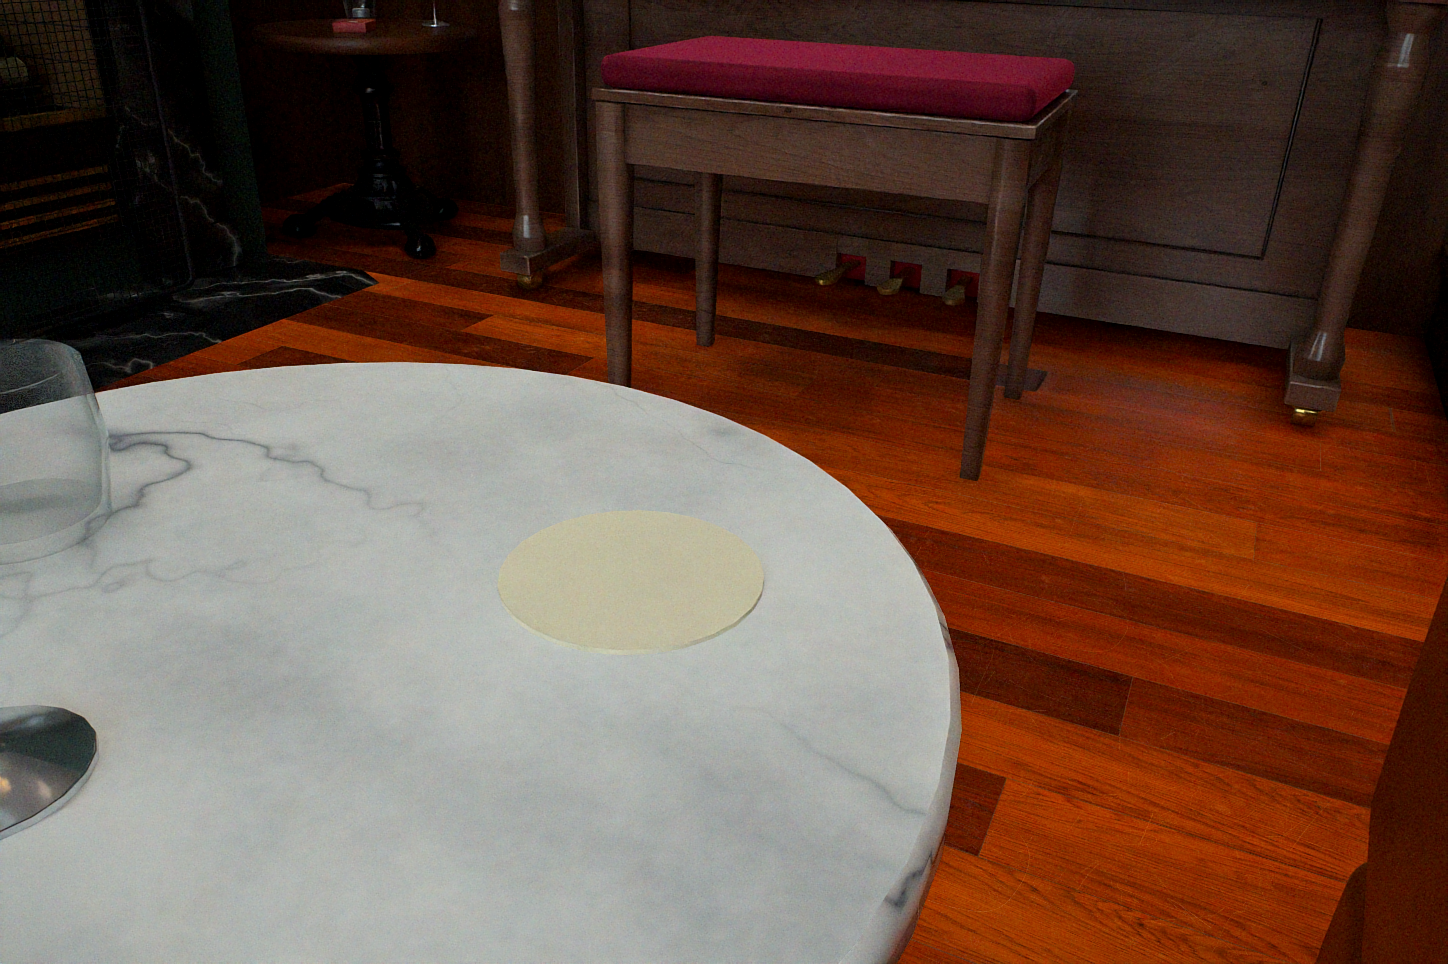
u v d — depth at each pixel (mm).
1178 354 1988
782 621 399
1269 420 1728
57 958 265
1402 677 1136
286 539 443
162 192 1958
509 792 318
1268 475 1553
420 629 390
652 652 380
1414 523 1436
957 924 842
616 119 1506
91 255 2048
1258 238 1849
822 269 2195
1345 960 519
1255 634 1200
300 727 341
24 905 279
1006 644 1173
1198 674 1133
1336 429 1703
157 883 286
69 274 2017
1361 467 1583
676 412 566
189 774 322
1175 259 1918
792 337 2022
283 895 283
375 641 383
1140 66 1825
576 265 2406
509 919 278
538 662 374
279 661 371
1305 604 1256
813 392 1788
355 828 304
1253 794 977
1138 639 1186
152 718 344
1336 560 1346
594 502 477
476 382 596
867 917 281
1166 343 2040
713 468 509
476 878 290
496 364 1867
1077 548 1358
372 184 2483
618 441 533
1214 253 1882
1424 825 400
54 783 311
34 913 276
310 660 372
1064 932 838
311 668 368
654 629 389
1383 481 1544
